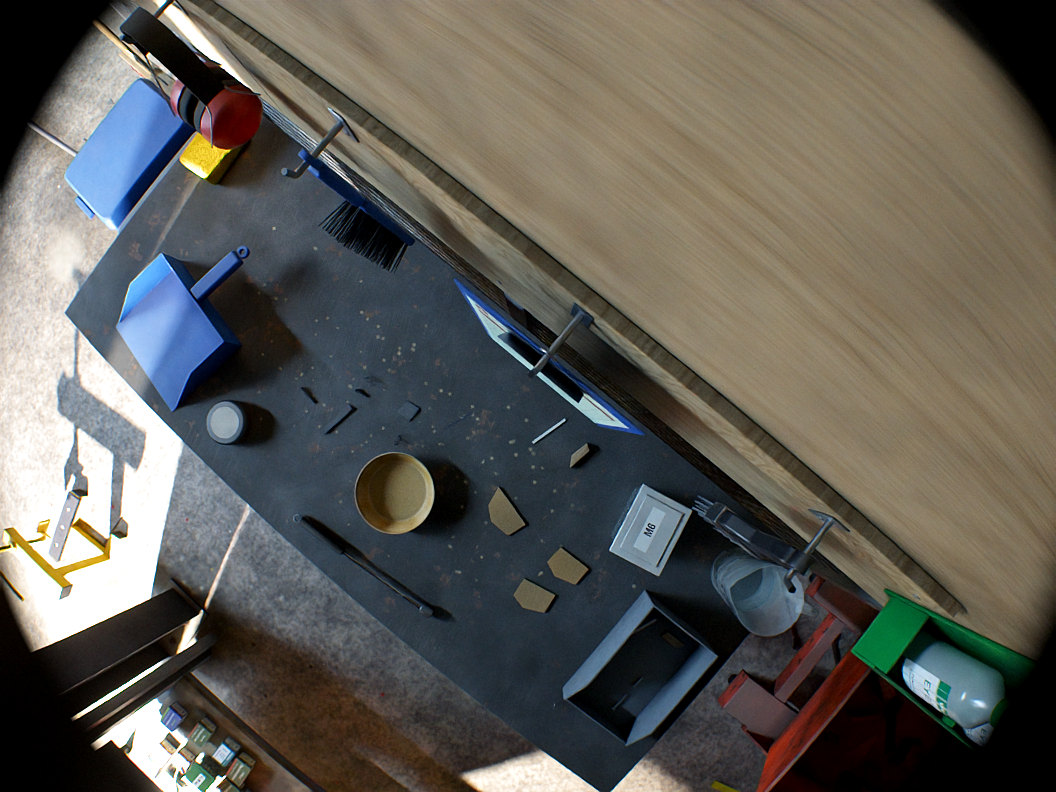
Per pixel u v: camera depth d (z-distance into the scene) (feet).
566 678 2.940
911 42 0.297
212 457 3.020
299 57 1.402
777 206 0.564
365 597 2.970
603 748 2.913
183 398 3.014
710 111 0.509
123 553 5.888
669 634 2.922
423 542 2.989
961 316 0.482
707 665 2.713
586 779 2.901
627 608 2.963
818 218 0.530
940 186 0.379
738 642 2.948
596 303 1.393
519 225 1.368
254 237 3.098
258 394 3.041
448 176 1.415
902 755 4.868
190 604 5.814
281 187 3.116
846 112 0.390
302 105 2.022
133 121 4.190
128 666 5.135
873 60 0.332
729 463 2.200
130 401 5.999
